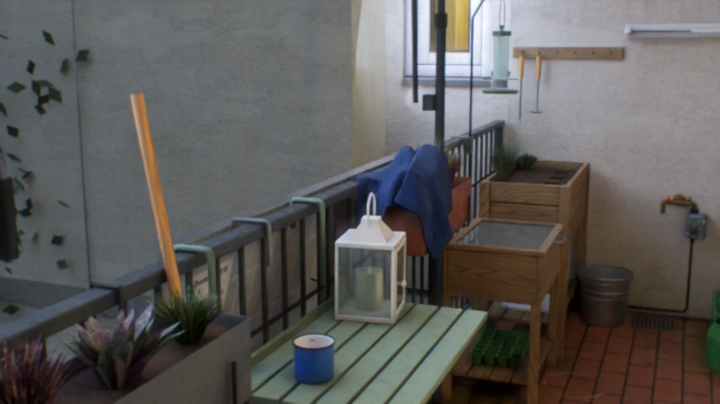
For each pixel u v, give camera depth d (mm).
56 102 4941
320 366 1694
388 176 2648
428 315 2129
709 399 3353
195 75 4566
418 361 1829
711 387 3469
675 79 4172
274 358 1840
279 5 4313
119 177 4870
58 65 4888
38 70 4948
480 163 4159
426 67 4677
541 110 4440
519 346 3476
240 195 4597
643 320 4297
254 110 4473
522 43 4414
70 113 4917
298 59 4328
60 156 5001
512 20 4411
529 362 3202
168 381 1239
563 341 3764
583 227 4374
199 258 1708
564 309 3720
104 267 5028
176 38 4568
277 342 1967
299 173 4442
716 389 3449
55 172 5036
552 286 3612
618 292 4166
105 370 1170
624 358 3796
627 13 4199
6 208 1004
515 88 4469
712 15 4058
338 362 1820
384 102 4732
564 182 3983
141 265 4925
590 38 4285
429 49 4684
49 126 4991
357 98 4340
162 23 4583
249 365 1477
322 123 4343
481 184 3755
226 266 2038
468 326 2049
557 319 3738
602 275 4400
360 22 4309
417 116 4694
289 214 2095
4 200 1002
